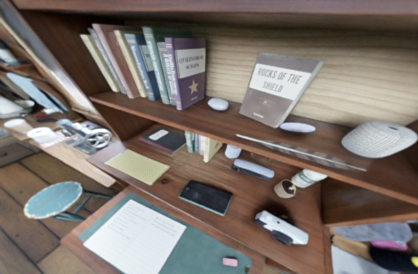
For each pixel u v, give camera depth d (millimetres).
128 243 574
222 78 406
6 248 1028
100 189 1437
